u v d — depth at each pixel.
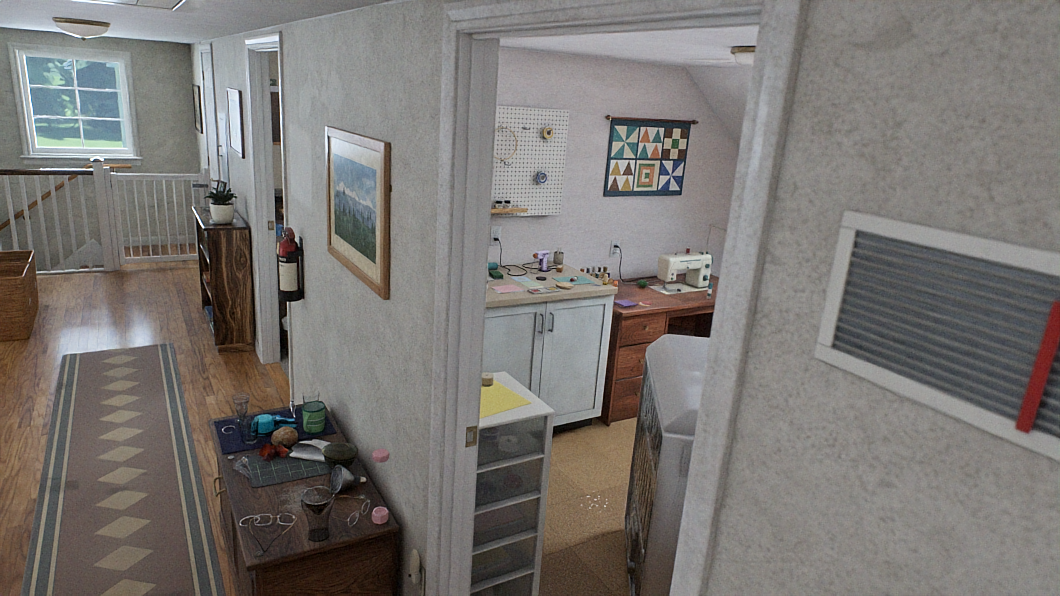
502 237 4.017
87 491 3.107
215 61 5.416
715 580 0.999
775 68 0.811
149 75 6.962
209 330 4.918
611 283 4.364
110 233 6.311
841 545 0.808
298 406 2.951
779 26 0.803
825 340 0.794
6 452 3.368
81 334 4.871
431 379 1.924
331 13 2.460
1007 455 0.642
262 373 4.459
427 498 2.038
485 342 3.440
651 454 2.479
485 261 1.781
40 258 6.933
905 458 0.730
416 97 1.836
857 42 0.736
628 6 1.038
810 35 0.784
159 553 2.748
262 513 2.220
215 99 5.628
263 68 4.085
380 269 2.166
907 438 0.726
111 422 3.714
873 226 0.730
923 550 0.722
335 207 2.601
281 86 3.277
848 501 0.795
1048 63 0.587
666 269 4.282
